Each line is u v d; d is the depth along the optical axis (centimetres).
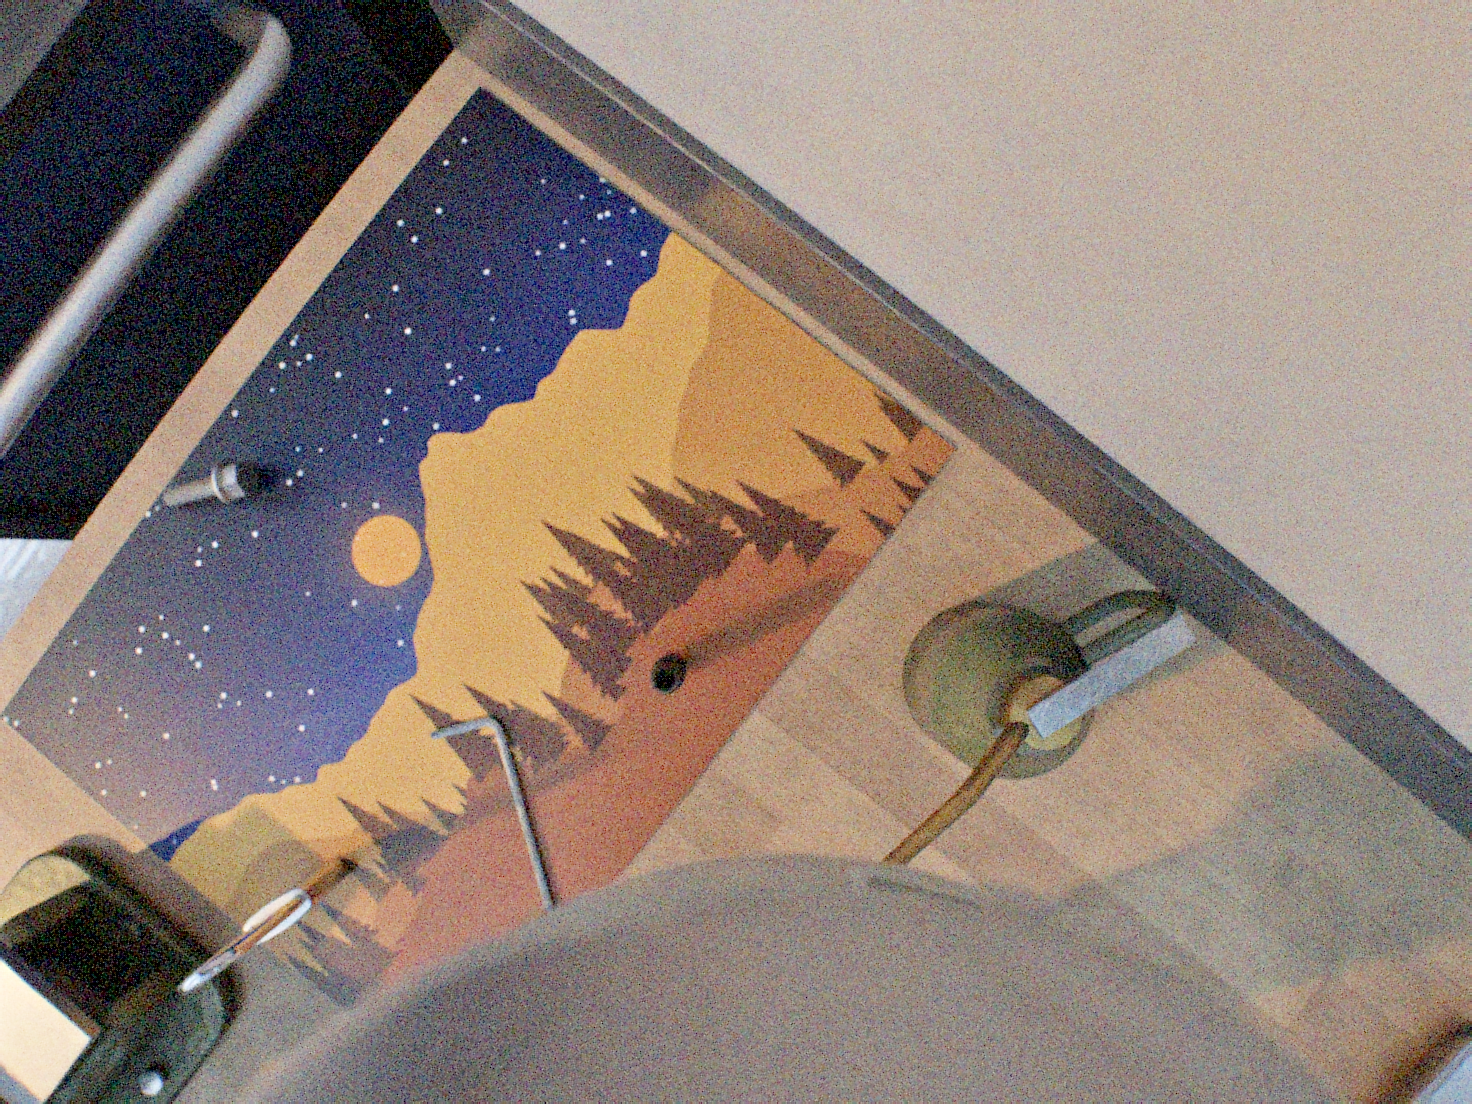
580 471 51.1
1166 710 50.7
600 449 51.1
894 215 34.5
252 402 51.4
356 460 51.3
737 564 50.9
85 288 49.1
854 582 51.1
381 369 51.3
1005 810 50.8
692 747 50.8
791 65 29.7
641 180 50.0
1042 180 25.8
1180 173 21.5
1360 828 50.5
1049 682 39.3
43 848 51.4
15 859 51.4
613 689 50.9
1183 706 50.7
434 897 50.9
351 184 51.7
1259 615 42.6
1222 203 21.3
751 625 50.9
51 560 142.4
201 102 55.5
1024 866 50.7
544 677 51.0
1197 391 30.2
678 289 51.2
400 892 50.9
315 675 51.1
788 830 50.9
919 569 51.0
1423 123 15.6
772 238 43.7
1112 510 44.4
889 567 51.0
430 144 51.7
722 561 50.9
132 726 51.2
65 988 46.8
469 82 51.7
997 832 50.8
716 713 50.8
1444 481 24.5
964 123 25.9
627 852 50.8
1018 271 31.6
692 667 50.9
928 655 46.3
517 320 51.3
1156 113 20.3
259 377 51.4
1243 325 25.1
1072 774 50.8
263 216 67.9
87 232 54.6
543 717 50.9
